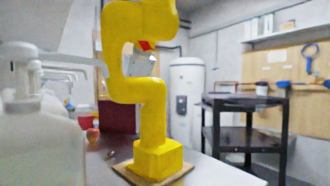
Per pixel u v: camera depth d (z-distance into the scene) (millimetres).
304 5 1803
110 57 393
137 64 657
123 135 909
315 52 1734
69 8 428
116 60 406
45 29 592
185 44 3239
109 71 418
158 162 457
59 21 517
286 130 1318
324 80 1688
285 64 1956
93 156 647
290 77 1922
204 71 2753
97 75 2343
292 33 1827
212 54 2824
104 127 964
